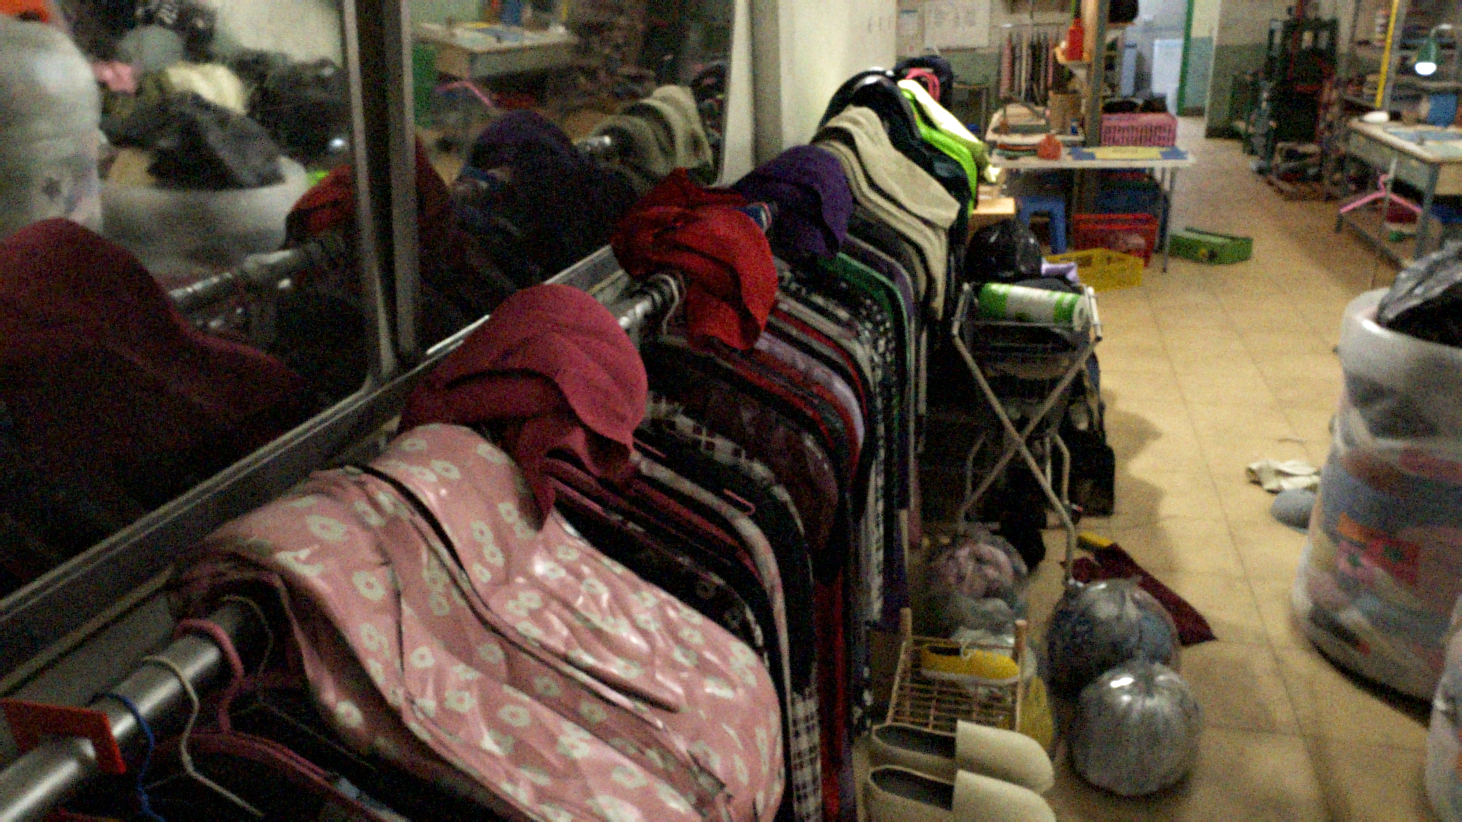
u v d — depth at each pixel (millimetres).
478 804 673
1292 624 3099
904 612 1825
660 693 804
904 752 1495
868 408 1712
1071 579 3215
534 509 894
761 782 853
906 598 2453
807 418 1394
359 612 676
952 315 4464
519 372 960
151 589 927
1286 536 3592
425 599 761
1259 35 12461
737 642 903
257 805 649
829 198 1956
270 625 681
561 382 912
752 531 1145
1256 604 3207
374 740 674
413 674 700
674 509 1080
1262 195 9368
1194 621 3127
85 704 902
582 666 794
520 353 930
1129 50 17589
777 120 2960
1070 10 12890
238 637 653
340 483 769
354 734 669
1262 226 8177
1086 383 3992
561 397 948
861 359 1734
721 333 1416
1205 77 14112
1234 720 2707
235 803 657
